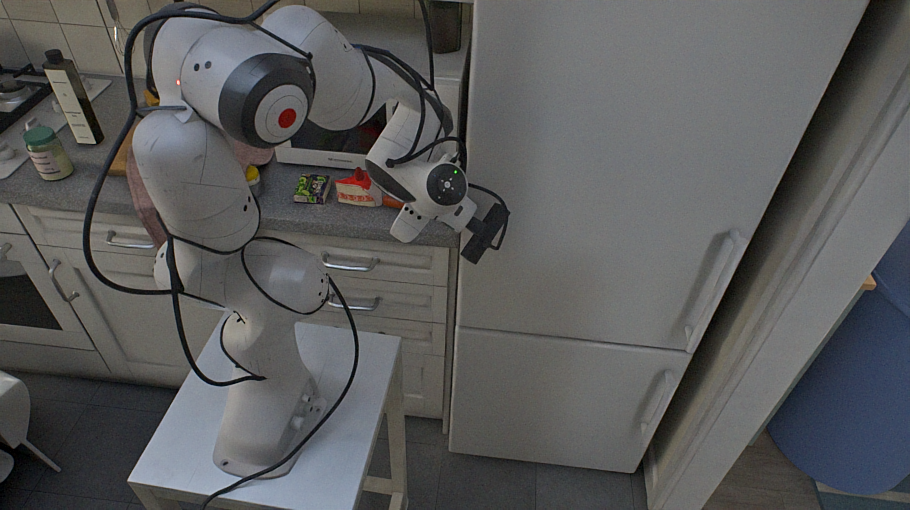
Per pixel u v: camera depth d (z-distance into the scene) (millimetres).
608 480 1932
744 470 1976
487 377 1637
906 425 1670
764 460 2005
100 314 1761
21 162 1517
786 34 944
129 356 1903
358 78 780
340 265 1459
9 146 1521
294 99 638
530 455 1892
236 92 608
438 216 1118
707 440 1519
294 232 1453
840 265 1092
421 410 2050
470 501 1864
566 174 1164
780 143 1072
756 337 1262
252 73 610
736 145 1084
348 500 998
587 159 1136
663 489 1750
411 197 1019
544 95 1057
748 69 988
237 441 1000
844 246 1062
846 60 1057
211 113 640
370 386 1161
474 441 1870
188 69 634
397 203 1437
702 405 1513
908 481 1969
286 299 848
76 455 1921
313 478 1023
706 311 1297
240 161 1526
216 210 715
